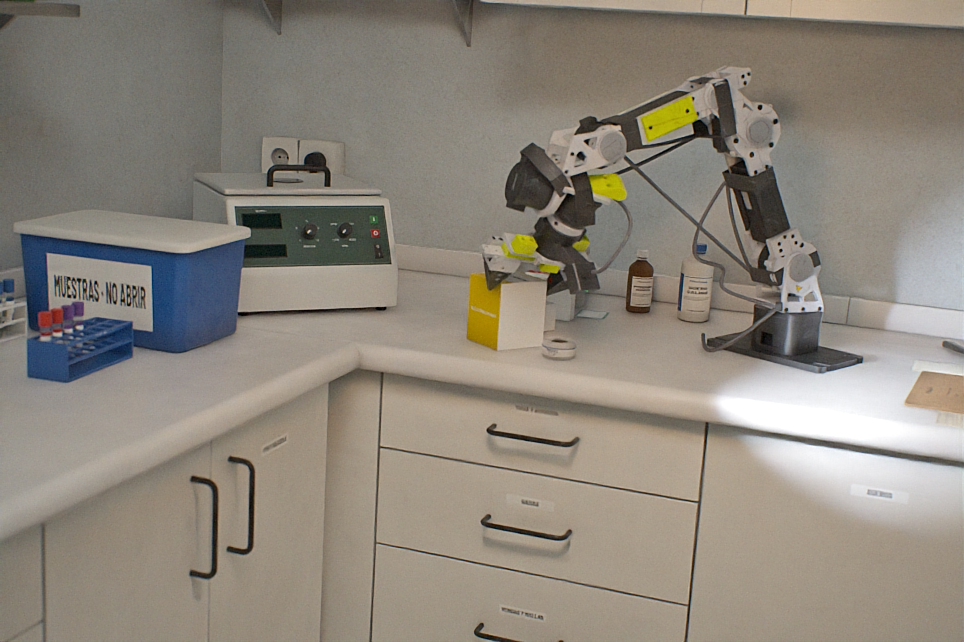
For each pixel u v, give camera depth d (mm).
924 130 2259
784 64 2320
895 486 1806
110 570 1540
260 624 1909
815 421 1789
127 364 1830
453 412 2020
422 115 2576
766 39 2323
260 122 2704
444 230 2604
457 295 2414
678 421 1897
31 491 1344
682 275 2299
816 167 2333
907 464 1795
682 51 2378
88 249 1906
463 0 2447
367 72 2601
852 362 2051
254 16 2665
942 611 1814
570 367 1949
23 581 1394
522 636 2048
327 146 2611
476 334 2063
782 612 1894
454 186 2580
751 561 1897
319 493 2035
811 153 2331
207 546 1740
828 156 2322
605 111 2448
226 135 2737
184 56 2579
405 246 2618
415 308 2286
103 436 1522
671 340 2156
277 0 2615
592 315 2302
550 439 1936
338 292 2201
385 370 2006
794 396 1860
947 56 2225
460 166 2568
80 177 2329
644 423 1916
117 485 1465
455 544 2060
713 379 1927
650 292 2348
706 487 1900
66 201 2302
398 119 2596
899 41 2247
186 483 1671
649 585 1959
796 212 2359
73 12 1909
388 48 2576
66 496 1378
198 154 2670
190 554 1703
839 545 1848
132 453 1489
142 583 1607
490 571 2047
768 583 1894
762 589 1899
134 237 1875
